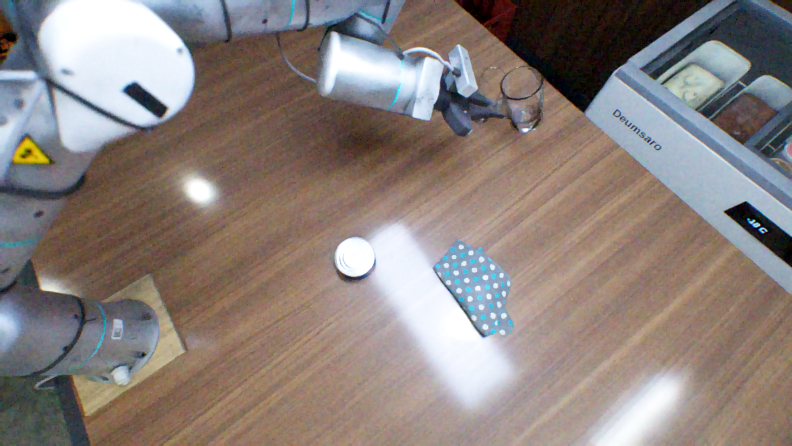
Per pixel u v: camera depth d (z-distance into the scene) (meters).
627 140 1.125
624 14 1.562
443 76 0.662
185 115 0.927
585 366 0.686
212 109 0.934
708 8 1.108
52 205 0.319
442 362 0.691
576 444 0.637
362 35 0.564
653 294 0.739
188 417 0.658
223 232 0.799
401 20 1.058
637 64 1.021
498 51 1.007
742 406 0.658
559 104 0.933
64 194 0.316
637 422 0.649
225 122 0.918
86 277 0.762
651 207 0.816
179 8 0.344
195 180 0.852
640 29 1.544
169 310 0.733
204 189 0.842
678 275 0.754
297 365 0.691
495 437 0.642
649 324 0.716
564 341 0.704
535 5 1.895
